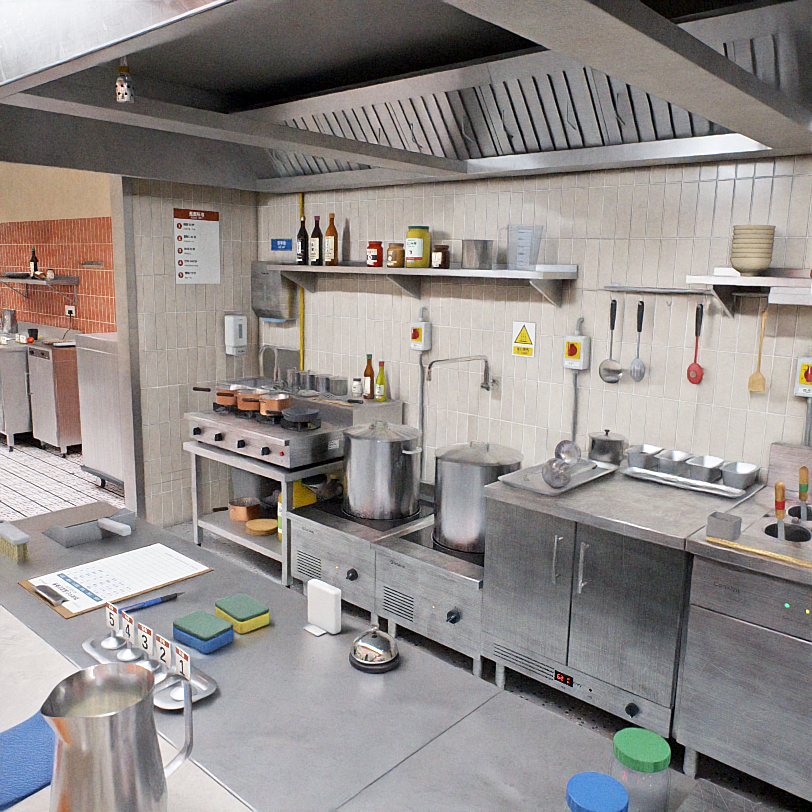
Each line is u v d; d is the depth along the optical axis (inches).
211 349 176.08
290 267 157.74
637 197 116.63
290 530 136.75
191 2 49.45
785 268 103.68
